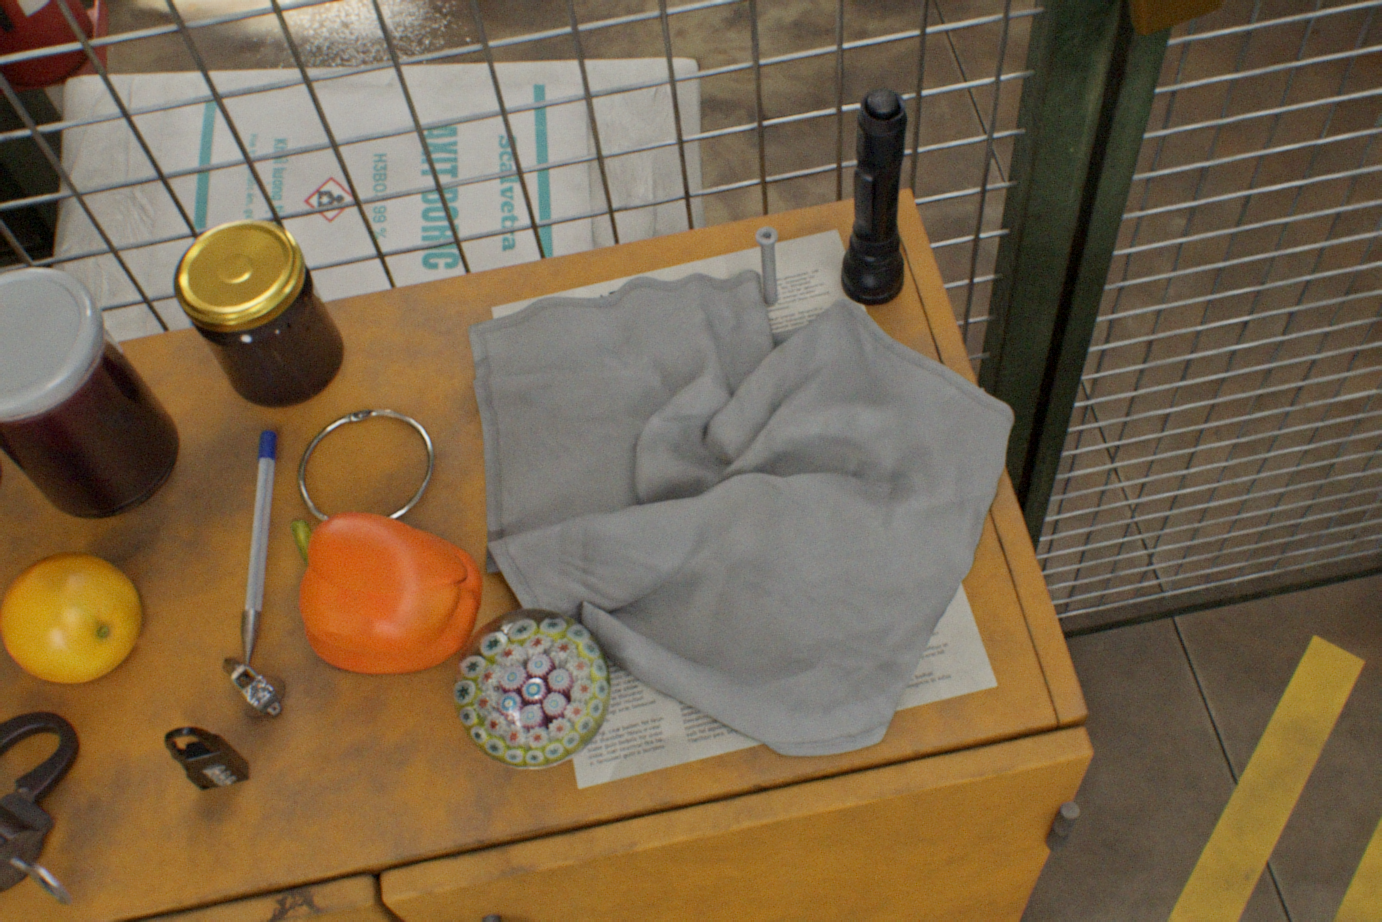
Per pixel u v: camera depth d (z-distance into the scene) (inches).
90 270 51.64
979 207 38.89
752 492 29.51
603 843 26.83
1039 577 28.82
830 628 28.47
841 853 29.44
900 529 28.85
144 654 29.37
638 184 54.42
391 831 27.11
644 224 53.73
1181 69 35.61
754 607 28.86
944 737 27.27
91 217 33.20
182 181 52.35
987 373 46.14
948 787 27.07
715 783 27.13
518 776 27.48
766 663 28.21
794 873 30.04
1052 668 27.82
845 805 26.91
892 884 32.28
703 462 30.56
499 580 29.65
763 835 27.43
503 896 27.61
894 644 28.00
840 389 30.74
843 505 29.00
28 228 79.86
